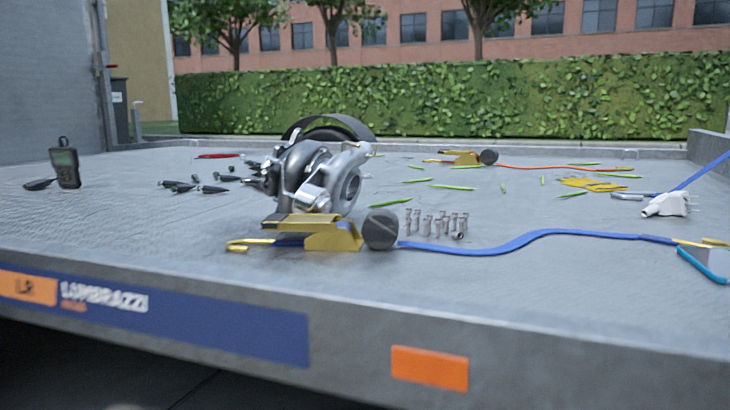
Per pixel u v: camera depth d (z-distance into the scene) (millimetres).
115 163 2001
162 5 12676
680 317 534
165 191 1346
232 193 1302
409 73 5879
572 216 995
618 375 412
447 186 1318
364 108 6192
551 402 440
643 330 424
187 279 578
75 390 979
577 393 429
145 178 1586
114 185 1458
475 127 5700
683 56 4810
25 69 2496
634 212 1022
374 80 6056
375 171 1669
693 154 1777
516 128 5546
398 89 5949
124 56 11660
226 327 570
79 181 1399
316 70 6348
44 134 2612
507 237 851
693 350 389
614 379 414
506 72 5461
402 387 496
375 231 777
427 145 2225
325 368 528
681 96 4885
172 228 946
